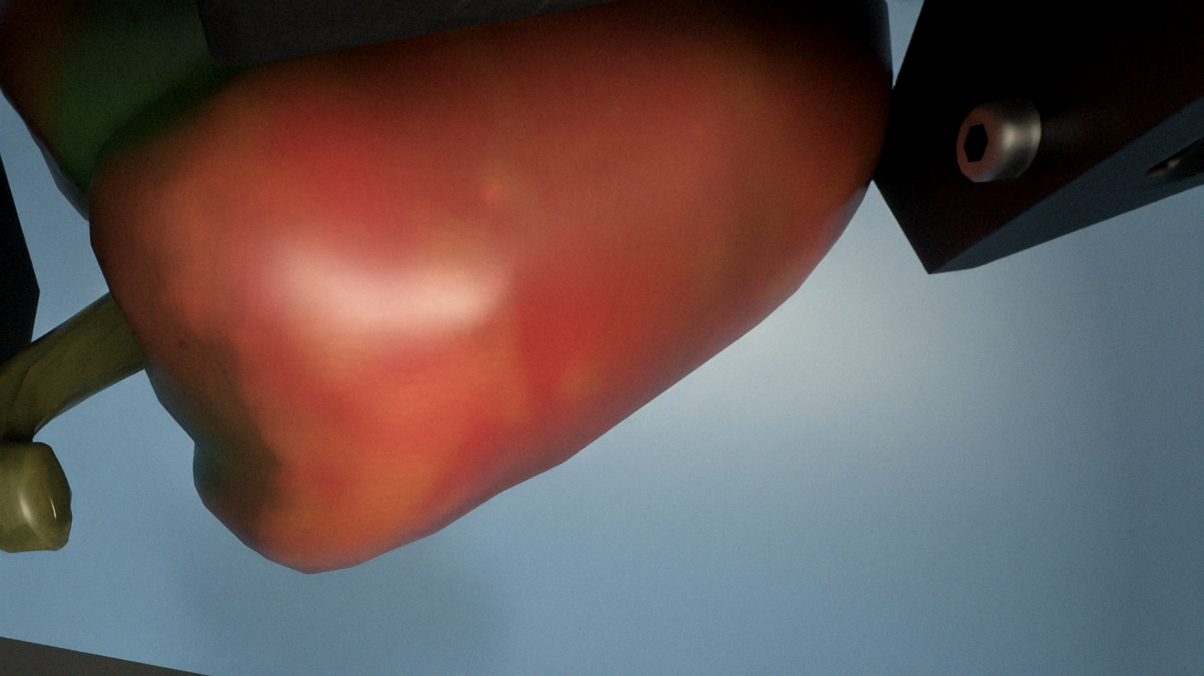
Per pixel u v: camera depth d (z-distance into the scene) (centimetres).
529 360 7.7
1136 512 40.1
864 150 8.5
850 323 39.0
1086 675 42.2
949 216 8.2
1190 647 41.5
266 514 8.3
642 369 8.6
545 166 7.2
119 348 9.7
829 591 42.1
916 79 8.5
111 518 43.9
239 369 7.5
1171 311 37.9
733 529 41.7
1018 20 7.1
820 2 7.9
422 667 44.7
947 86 8.0
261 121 7.1
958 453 40.1
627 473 41.4
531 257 7.3
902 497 40.7
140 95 8.1
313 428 7.6
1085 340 38.4
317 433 7.6
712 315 8.7
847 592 42.1
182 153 7.3
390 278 7.1
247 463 8.1
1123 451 39.5
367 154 7.1
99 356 9.6
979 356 38.9
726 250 8.2
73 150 8.5
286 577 44.0
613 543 42.3
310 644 44.8
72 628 45.6
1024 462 39.9
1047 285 38.0
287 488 8.0
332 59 7.2
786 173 8.1
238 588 44.3
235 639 45.1
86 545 44.4
